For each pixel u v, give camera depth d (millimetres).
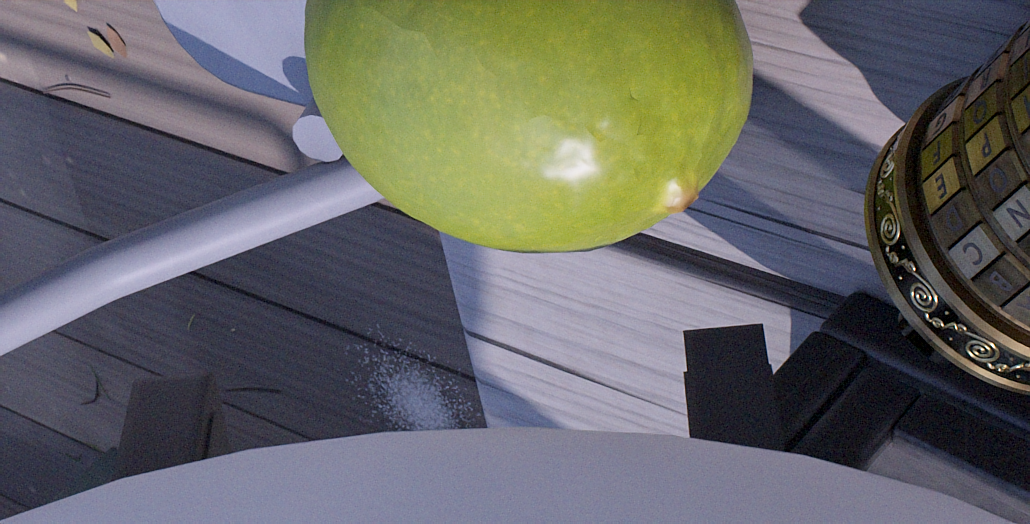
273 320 2063
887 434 406
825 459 402
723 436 125
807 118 415
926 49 389
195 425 134
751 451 104
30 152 2178
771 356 455
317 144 1002
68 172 2153
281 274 2016
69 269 995
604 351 488
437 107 377
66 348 2338
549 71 371
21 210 2253
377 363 1994
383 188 395
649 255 466
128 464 132
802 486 101
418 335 1933
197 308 2135
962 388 410
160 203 2080
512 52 372
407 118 380
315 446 106
